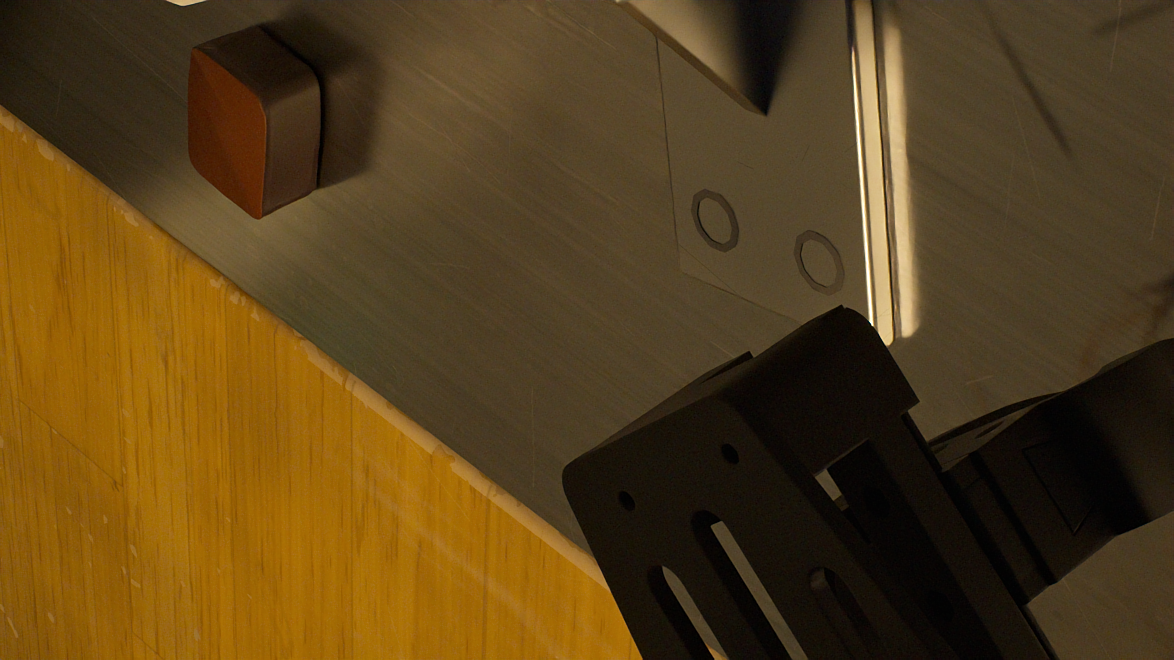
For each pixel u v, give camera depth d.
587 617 0.701
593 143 0.632
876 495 0.414
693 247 0.611
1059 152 0.538
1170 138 0.518
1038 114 0.538
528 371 0.681
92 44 0.763
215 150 0.708
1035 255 0.552
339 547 0.770
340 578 0.775
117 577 0.865
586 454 0.426
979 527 0.412
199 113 0.707
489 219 0.669
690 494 0.413
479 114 0.657
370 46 0.677
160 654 0.864
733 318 0.621
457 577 0.735
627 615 0.436
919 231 0.571
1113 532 0.420
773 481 0.400
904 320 0.584
